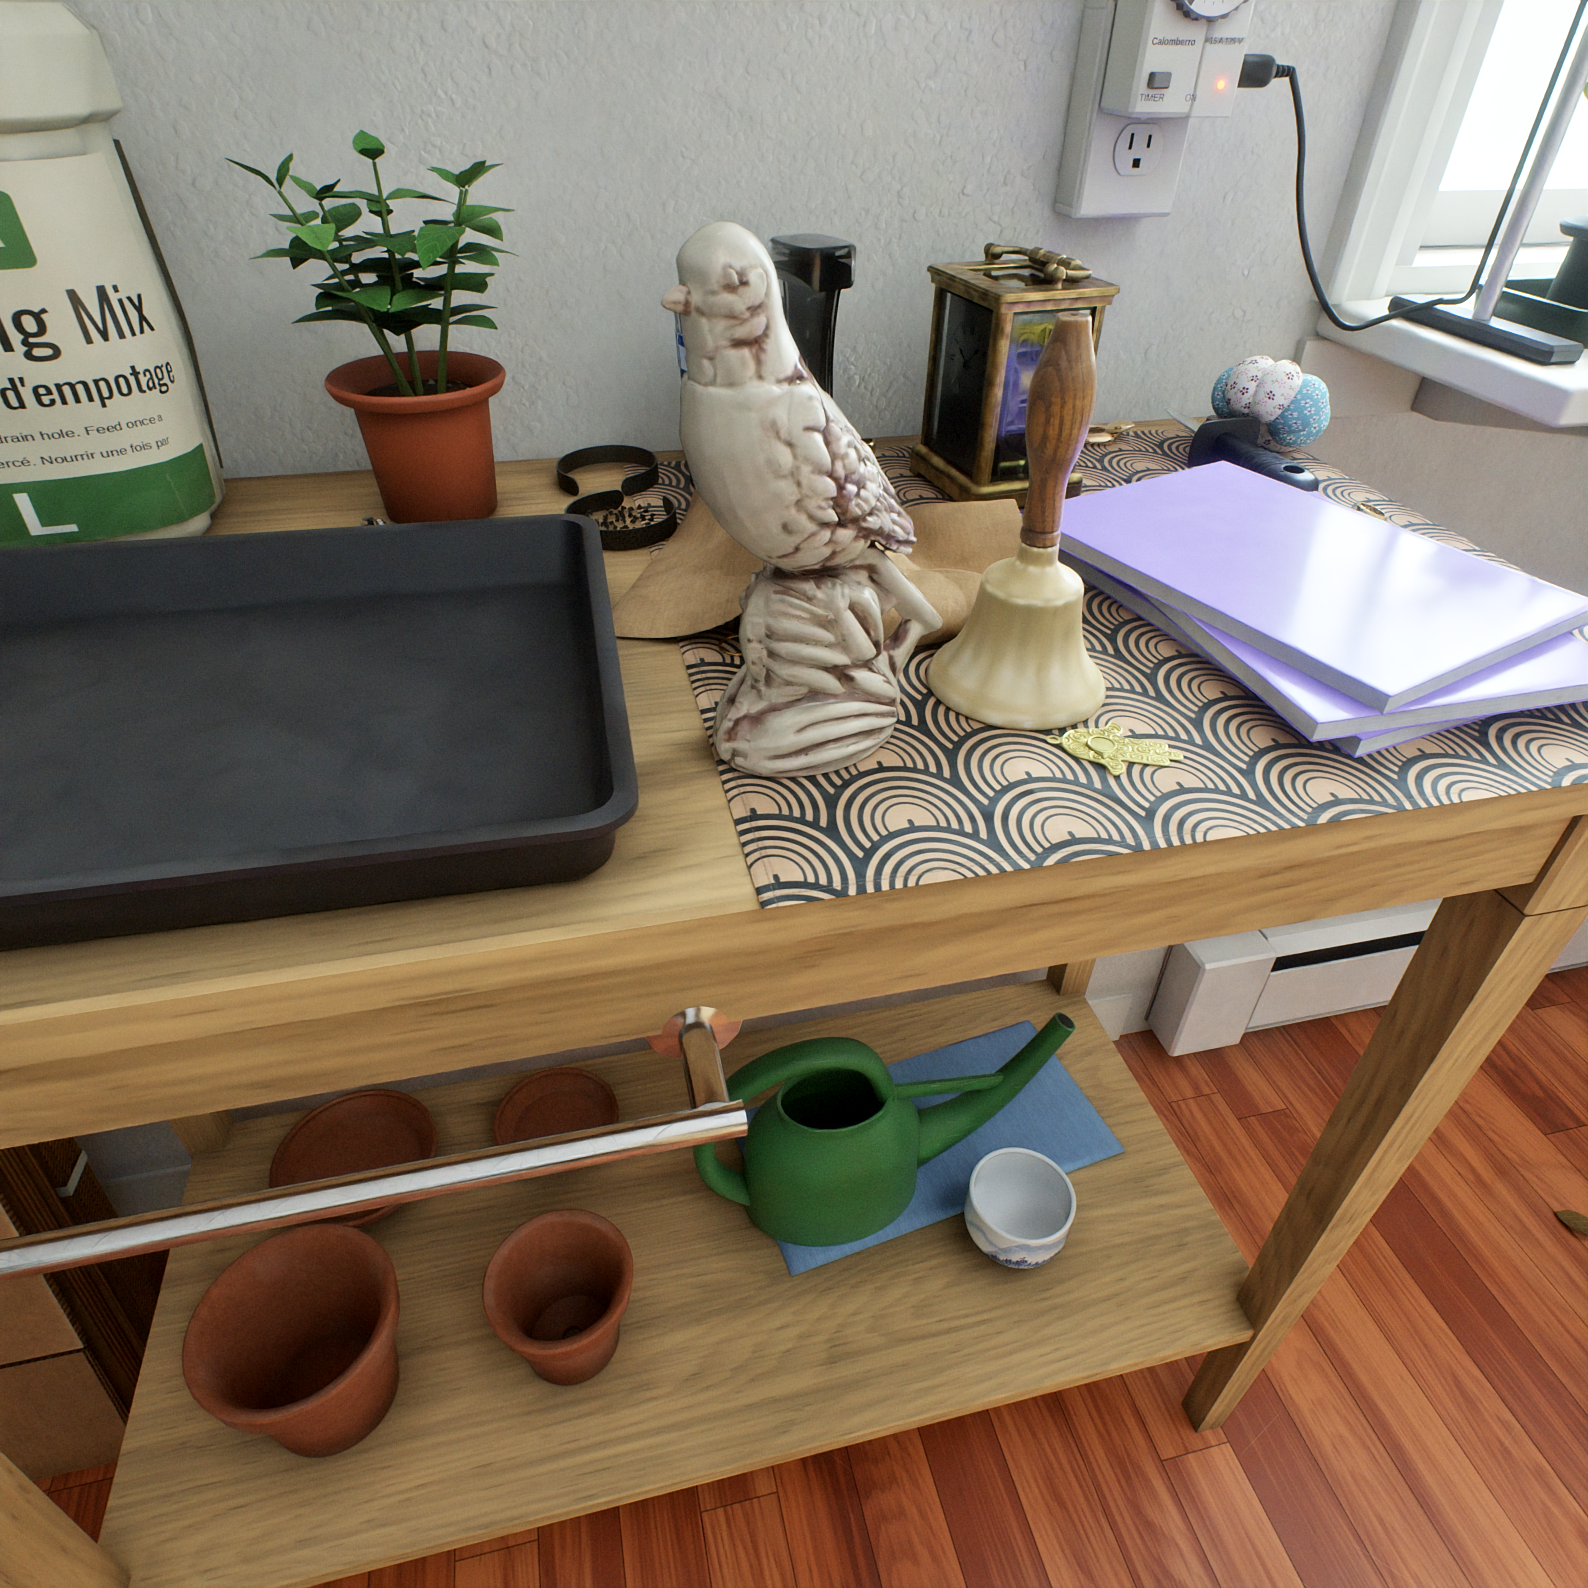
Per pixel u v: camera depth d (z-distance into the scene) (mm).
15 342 483
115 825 383
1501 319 691
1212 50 600
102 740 426
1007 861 380
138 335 512
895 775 422
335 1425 723
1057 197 698
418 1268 872
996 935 452
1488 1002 584
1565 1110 1258
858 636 398
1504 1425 974
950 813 402
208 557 512
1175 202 723
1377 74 703
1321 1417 977
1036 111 668
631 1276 767
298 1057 398
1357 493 683
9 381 490
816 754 413
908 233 694
